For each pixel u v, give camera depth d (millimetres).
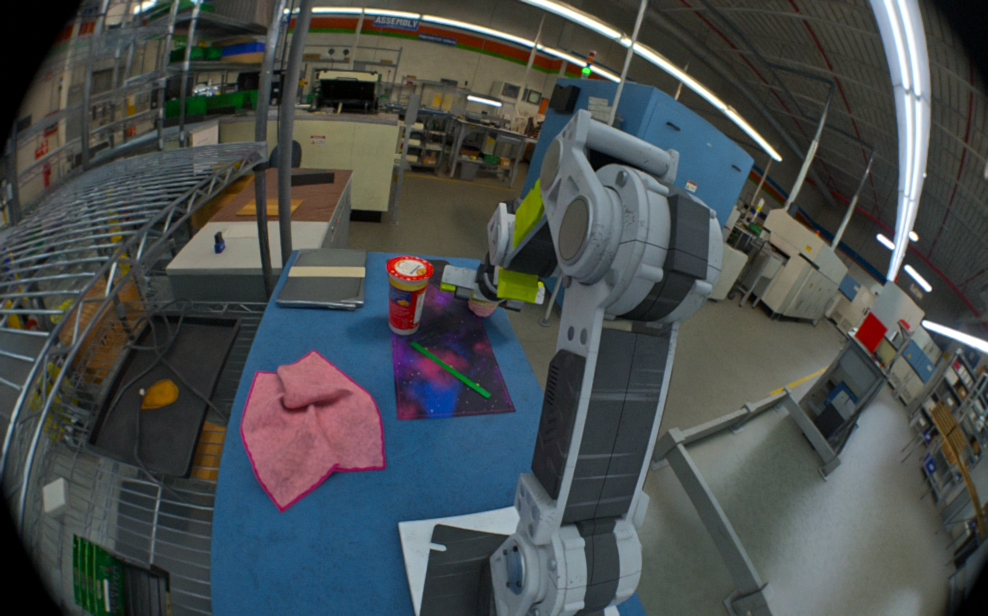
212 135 1025
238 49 1047
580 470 156
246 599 157
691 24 5202
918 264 6612
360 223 2696
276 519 237
